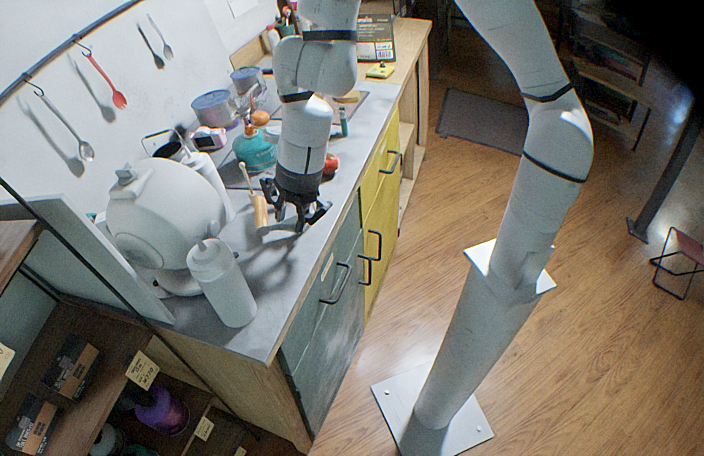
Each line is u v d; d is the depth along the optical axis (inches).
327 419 54.12
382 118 25.82
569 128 7.27
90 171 29.52
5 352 17.92
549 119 7.80
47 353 31.20
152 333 27.69
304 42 10.26
